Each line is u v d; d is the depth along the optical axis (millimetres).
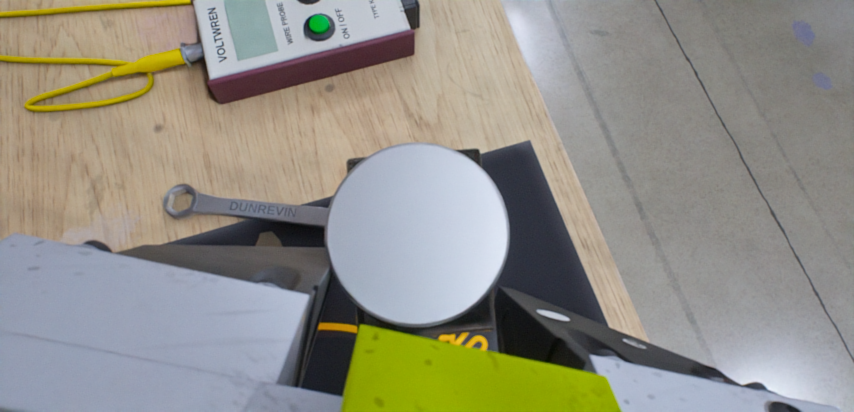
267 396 62
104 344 64
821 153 1394
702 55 1487
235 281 82
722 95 1446
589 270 362
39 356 59
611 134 1402
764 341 1235
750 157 1387
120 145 387
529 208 376
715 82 1459
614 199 1343
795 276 1286
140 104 398
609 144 1393
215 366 65
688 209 1337
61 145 386
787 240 1315
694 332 1239
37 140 387
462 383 56
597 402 58
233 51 382
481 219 122
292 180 380
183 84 404
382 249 121
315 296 100
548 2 1537
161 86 403
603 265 364
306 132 393
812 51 1497
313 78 402
